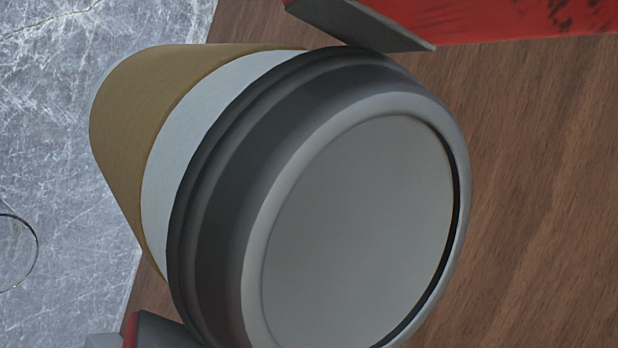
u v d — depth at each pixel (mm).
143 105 112
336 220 84
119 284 490
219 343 87
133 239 485
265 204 74
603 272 212
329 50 88
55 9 379
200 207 79
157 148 99
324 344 89
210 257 78
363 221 88
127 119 117
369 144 84
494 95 271
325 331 88
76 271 455
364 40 96
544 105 249
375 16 80
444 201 98
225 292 76
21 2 362
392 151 88
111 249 472
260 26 421
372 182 87
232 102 83
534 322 233
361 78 82
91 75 413
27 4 365
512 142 260
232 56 105
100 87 151
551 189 240
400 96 83
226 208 76
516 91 262
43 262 432
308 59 86
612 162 218
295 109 78
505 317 246
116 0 407
